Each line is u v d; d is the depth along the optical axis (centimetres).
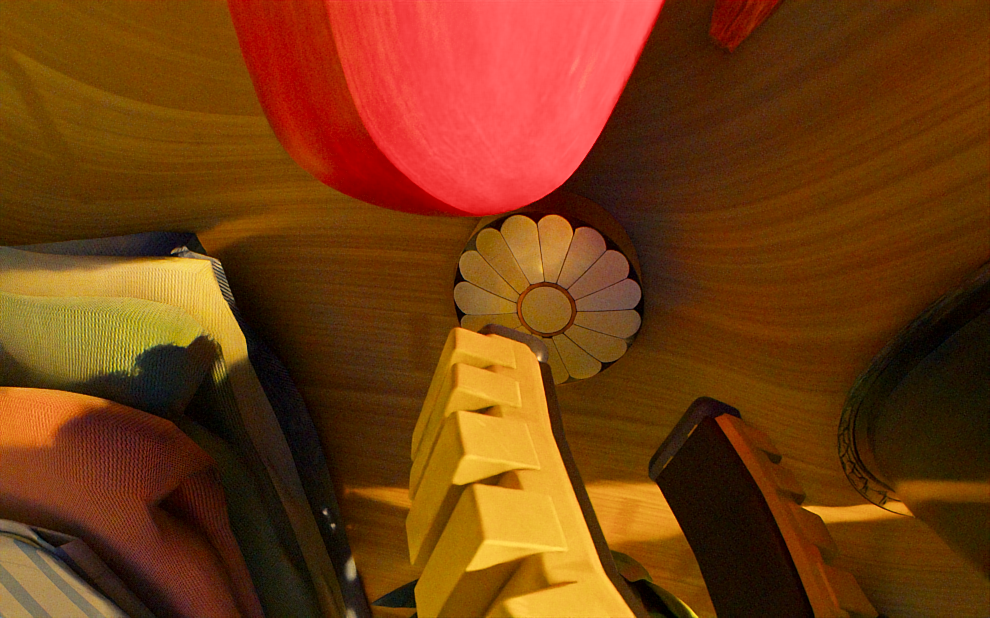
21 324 12.3
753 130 11.0
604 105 7.9
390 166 7.7
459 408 8.0
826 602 7.6
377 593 30.8
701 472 10.3
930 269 12.2
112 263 13.7
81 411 11.5
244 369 15.2
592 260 11.7
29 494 13.9
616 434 18.2
